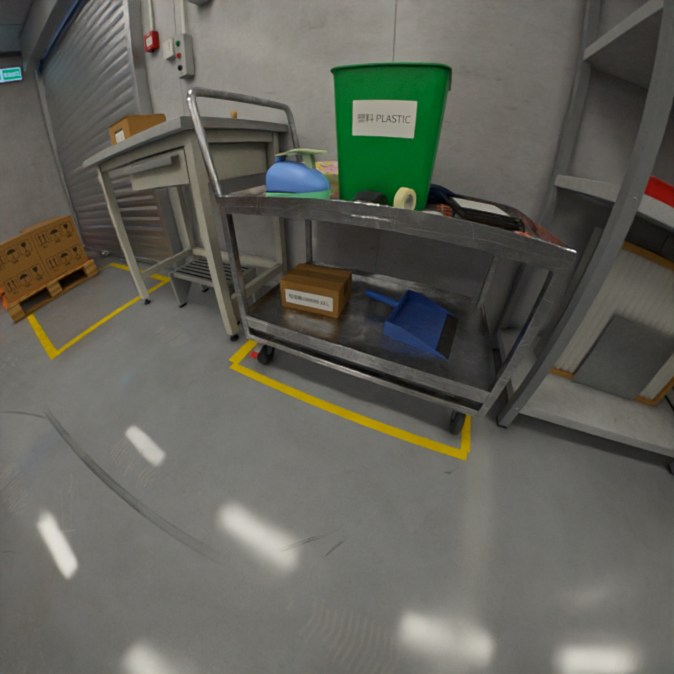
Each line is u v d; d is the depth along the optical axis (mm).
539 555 405
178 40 726
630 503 428
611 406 586
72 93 1147
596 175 525
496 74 517
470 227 380
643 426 504
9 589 232
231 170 790
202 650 290
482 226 370
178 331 1077
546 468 575
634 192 263
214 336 1052
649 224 488
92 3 671
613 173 490
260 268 1403
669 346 446
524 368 745
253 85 827
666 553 283
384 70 360
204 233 747
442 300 928
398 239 985
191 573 403
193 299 1307
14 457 495
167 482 558
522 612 321
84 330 1073
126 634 275
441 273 982
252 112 902
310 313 838
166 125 513
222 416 740
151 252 1705
